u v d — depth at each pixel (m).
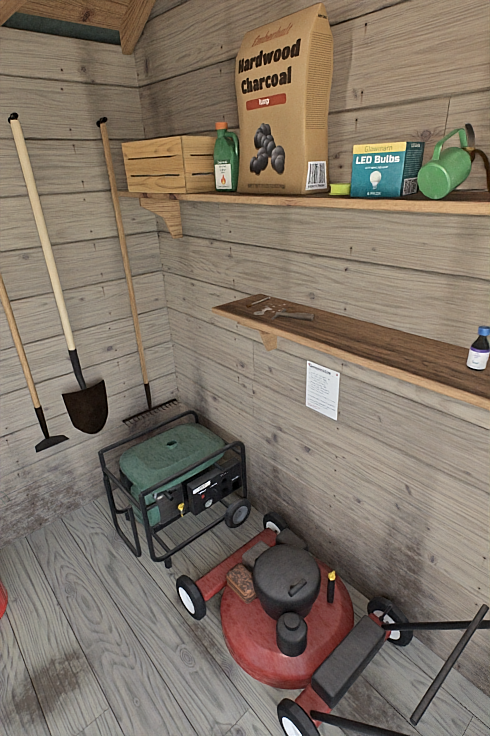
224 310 1.555
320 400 1.674
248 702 1.529
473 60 0.953
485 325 1.111
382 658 1.644
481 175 1.010
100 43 1.785
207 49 1.542
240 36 1.413
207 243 1.914
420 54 1.028
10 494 2.127
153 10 1.693
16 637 1.777
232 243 1.785
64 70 1.729
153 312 2.349
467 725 1.449
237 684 1.582
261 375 1.923
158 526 2.138
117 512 2.261
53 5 1.600
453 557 1.432
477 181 1.020
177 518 2.214
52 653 1.711
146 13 1.679
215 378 2.242
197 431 2.215
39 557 2.136
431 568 1.524
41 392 2.069
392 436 1.462
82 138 1.850
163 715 1.504
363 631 1.541
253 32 1.205
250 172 1.312
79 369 2.096
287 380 1.794
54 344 2.039
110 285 2.134
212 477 2.070
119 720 1.497
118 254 2.113
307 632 1.471
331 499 1.826
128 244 2.131
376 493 1.609
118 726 1.481
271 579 1.583
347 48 1.156
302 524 2.058
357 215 1.292
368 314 1.376
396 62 1.074
